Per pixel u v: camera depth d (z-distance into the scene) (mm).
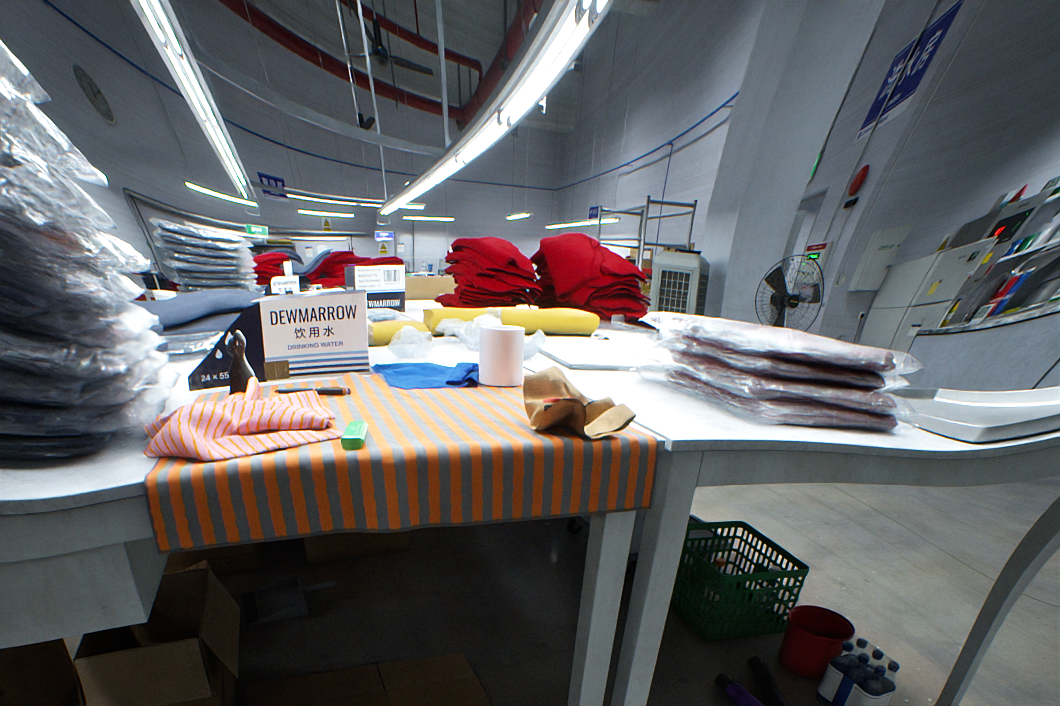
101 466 681
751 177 5656
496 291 2333
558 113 11762
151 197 11167
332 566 2453
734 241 5933
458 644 2021
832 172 6783
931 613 2368
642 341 1844
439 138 11774
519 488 770
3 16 10509
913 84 6254
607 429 779
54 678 1590
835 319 7093
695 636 2117
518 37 8662
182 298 2019
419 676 1839
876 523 3197
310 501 698
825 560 2710
